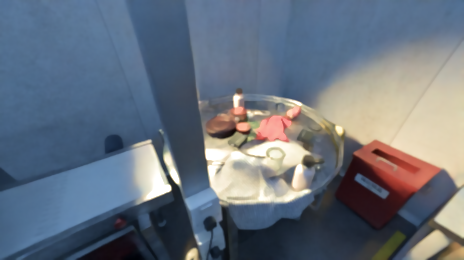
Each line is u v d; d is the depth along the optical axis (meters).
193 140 0.417
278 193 0.762
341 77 1.561
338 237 1.345
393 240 1.328
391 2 1.167
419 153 1.283
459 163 1.149
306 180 0.718
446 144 1.164
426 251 0.781
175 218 1.498
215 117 1.217
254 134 1.118
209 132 1.106
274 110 1.369
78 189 0.746
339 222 1.436
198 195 0.507
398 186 1.143
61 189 0.749
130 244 0.706
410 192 1.101
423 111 1.197
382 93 1.347
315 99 1.857
